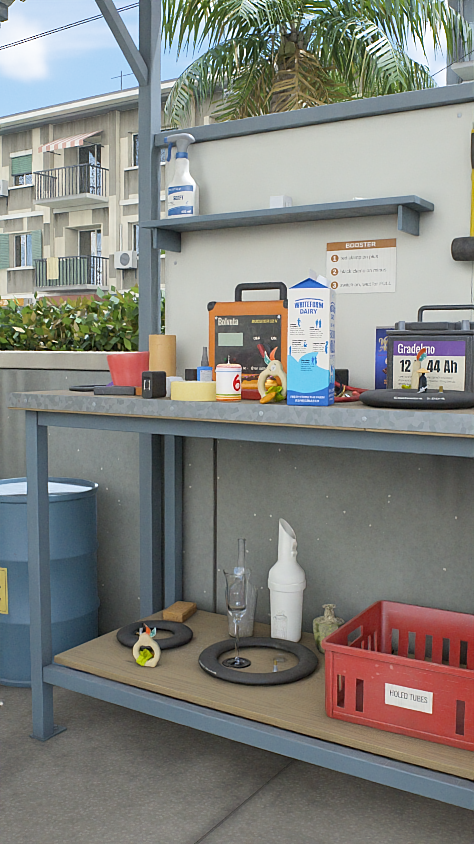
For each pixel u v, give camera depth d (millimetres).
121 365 1999
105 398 1855
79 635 2514
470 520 2112
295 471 2378
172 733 2164
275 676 1950
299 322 1605
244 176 2362
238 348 2180
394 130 2112
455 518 2133
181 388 1755
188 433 1796
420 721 1669
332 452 2310
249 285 2216
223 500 2520
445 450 1490
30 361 2913
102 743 2103
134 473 2702
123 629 2265
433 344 1854
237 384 1724
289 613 2214
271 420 1627
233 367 1715
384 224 2146
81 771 1959
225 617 2449
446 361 1840
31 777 1926
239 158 2366
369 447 1570
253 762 2011
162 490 2644
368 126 2149
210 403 1702
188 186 2356
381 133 2131
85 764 1993
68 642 2485
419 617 2009
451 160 2039
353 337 2218
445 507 2145
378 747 1647
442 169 2053
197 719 1841
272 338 2123
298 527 2386
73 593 2486
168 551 2571
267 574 2455
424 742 1661
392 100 2081
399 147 2108
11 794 1849
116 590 2782
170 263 2525
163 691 1938
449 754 1610
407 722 1683
